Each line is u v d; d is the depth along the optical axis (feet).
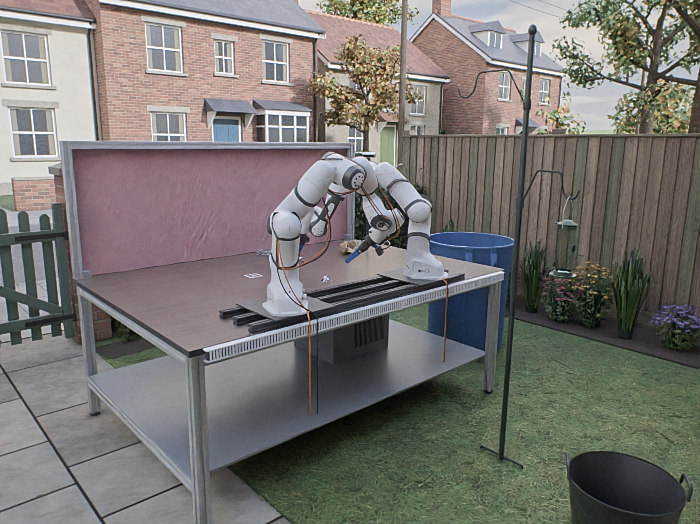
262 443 7.339
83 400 10.138
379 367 9.849
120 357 12.162
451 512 7.165
